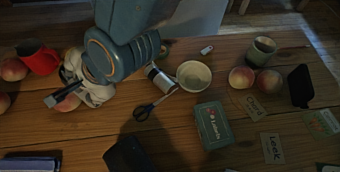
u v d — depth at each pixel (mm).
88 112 591
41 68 622
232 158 534
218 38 766
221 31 1801
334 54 1701
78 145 540
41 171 489
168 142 552
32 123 568
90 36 197
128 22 153
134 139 479
